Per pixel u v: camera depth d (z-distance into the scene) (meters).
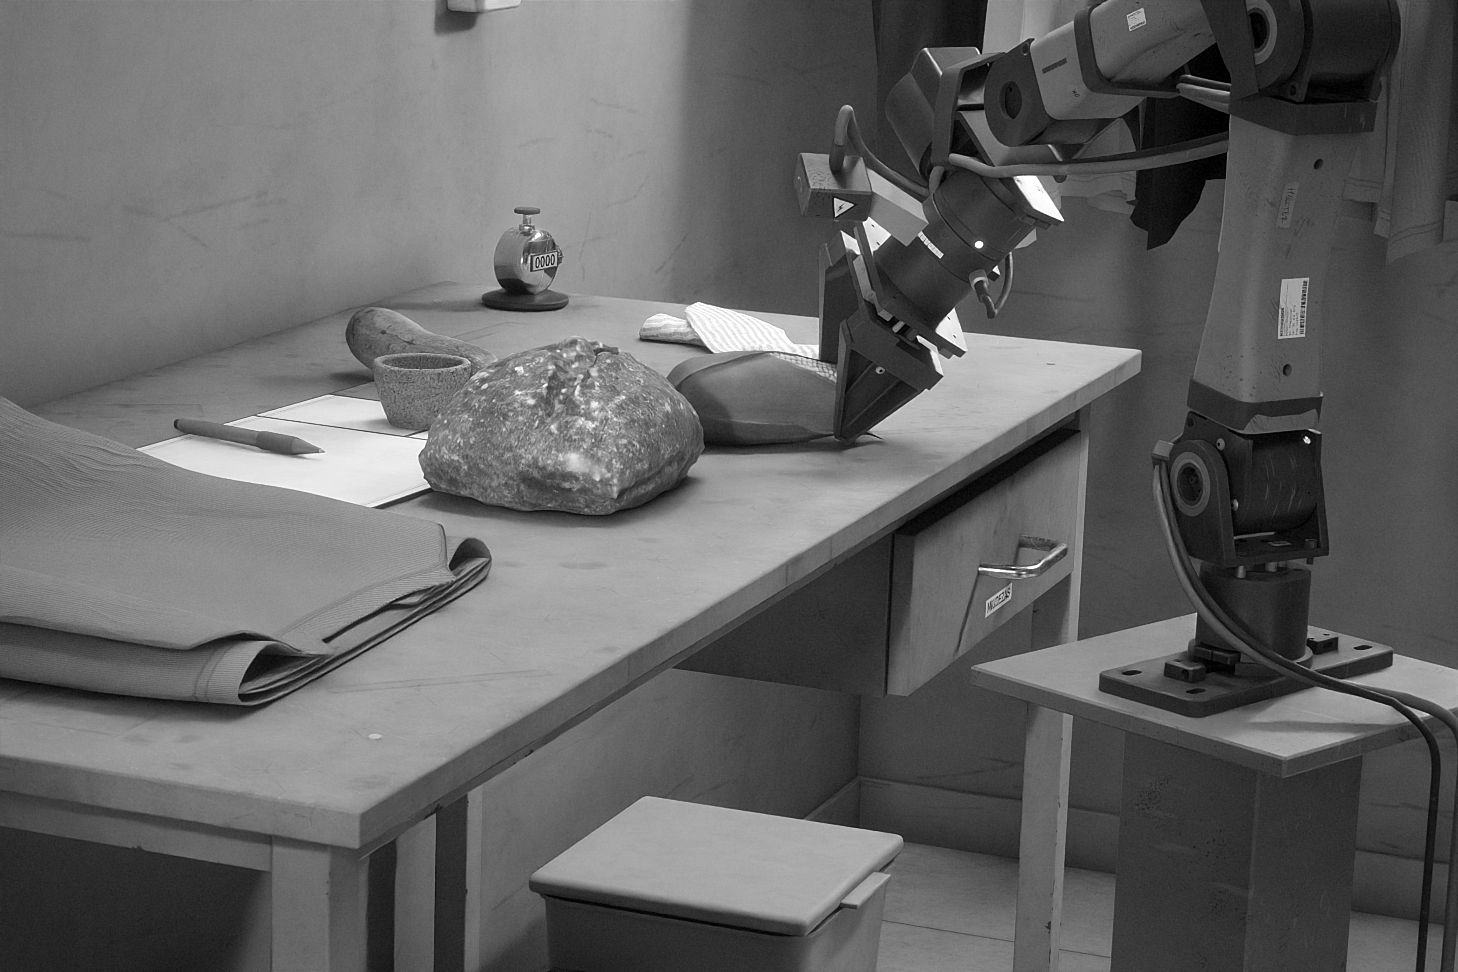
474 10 2.844
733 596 1.891
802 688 3.877
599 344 2.124
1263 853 1.975
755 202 3.570
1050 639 2.683
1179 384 3.862
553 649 1.759
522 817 3.184
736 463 2.214
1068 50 2.069
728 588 1.895
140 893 2.544
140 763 1.547
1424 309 3.745
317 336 2.608
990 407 2.425
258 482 2.098
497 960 3.167
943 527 2.314
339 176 2.710
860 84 3.833
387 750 1.579
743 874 3.028
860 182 2.165
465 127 2.911
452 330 2.653
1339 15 1.894
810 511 2.086
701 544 1.993
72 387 2.379
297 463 2.154
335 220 2.712
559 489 2.034
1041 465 2.523
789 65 3.618
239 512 1.881
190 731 1.597
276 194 2.619
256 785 1.521
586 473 2.026
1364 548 3.819
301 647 1.679
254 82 2.568
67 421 2.271
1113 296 3.871
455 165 2.901
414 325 2.409
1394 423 3.781
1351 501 3.815
